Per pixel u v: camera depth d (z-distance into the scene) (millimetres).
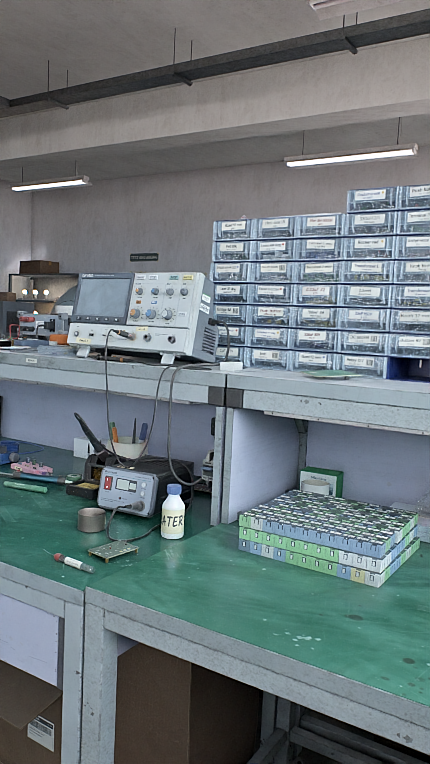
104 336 1557
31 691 1539
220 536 1275
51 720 1608
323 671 796
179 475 1483
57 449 2081
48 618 1071
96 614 1001
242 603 973
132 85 4545
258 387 1292
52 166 8305
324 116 4654
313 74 4620
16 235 9583
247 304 1545
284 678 827
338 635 886
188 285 1445
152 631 943
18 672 1607
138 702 1488
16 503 1466
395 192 1387
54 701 1506
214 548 1206
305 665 809
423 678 786
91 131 5784
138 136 5501
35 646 1092
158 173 8418
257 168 7674
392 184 6822
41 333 2351
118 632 979
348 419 1194
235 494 1370
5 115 5370
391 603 999
